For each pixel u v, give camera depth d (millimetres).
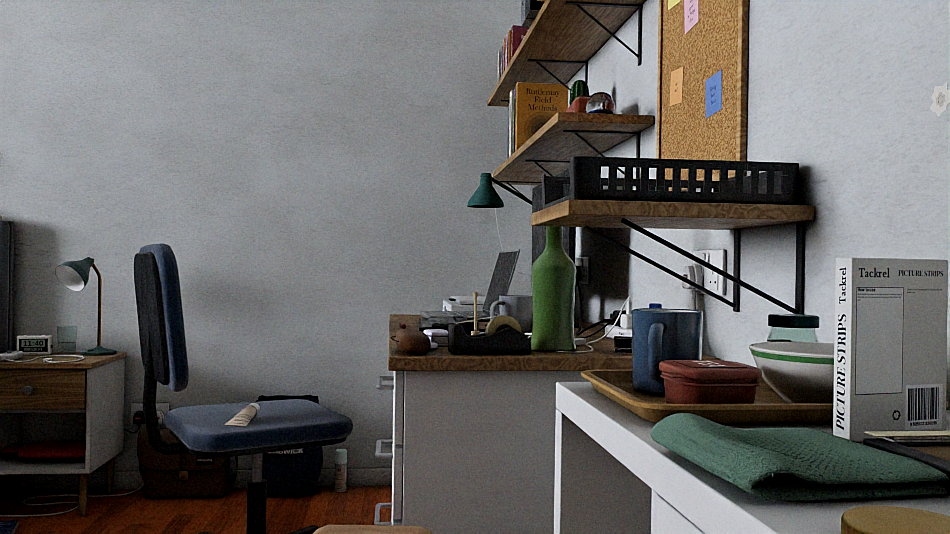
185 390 3180
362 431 3256
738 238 1405
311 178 3232
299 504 2981
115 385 3021
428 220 3283
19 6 3109
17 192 3110
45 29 3120
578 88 2189
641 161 1150
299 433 2043
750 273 1365
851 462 545
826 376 773
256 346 3209
